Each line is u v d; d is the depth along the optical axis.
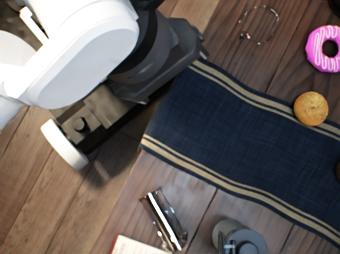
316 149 0.980
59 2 0.332
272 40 0.992
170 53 0.493
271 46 0.991
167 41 0.456
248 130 0.974
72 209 1.663
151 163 0.956
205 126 0.968
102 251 0.937
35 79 0.344
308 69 0.993
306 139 0.980
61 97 0.376
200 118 0.969
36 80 0.344
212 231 0.954
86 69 0.358
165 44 0.452
